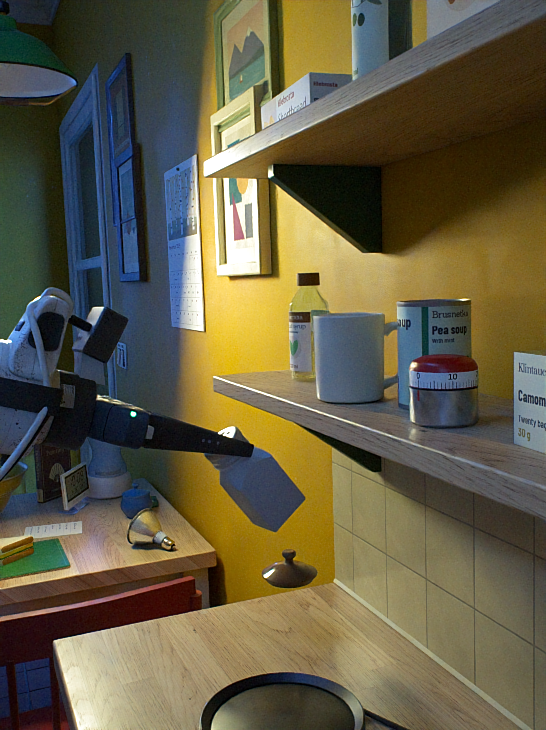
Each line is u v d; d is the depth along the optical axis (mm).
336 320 805
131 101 2352
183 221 1921
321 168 996
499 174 812
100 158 2920
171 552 1829
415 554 1008
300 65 1242
